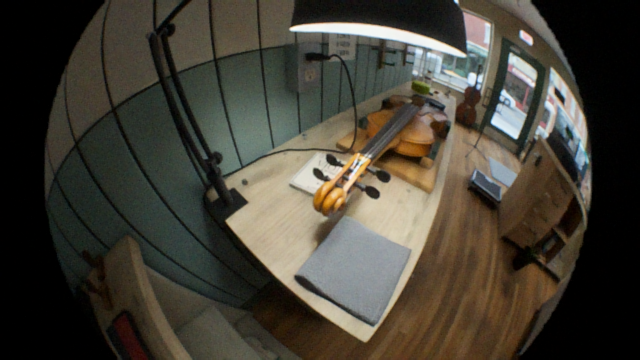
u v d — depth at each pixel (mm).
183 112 237
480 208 1267
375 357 562
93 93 76
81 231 85
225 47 234
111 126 131
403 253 234
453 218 1224
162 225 272
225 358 288
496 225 1092
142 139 191
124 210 188
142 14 80
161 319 121
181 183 287
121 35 71
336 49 446
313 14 78
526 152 1716
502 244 931
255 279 692
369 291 197
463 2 1284
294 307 820
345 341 660
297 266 233
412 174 349
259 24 254
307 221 291
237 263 540
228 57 251
